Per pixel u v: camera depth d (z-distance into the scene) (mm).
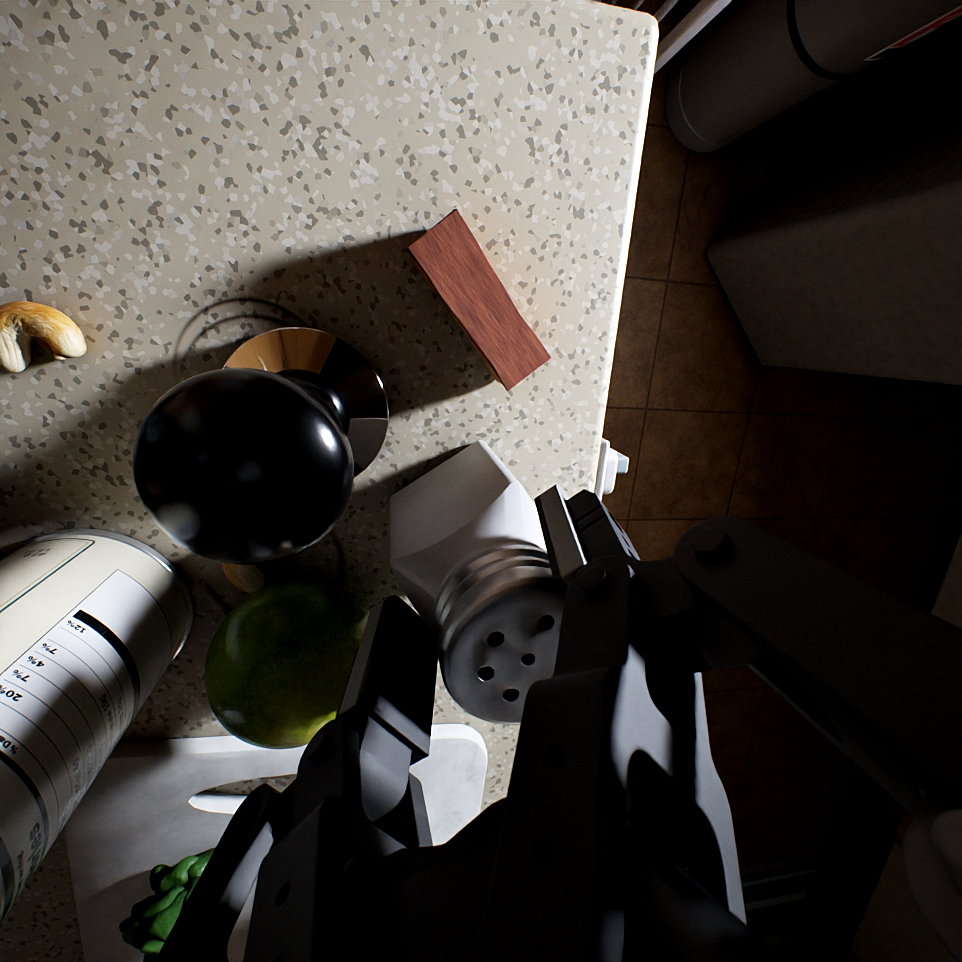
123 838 202
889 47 659
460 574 115
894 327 818
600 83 161
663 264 1103
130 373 160
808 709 63
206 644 193
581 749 52
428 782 225
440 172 160
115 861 205
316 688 147
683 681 77
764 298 1036
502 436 191
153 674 158
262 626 149
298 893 62
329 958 55
